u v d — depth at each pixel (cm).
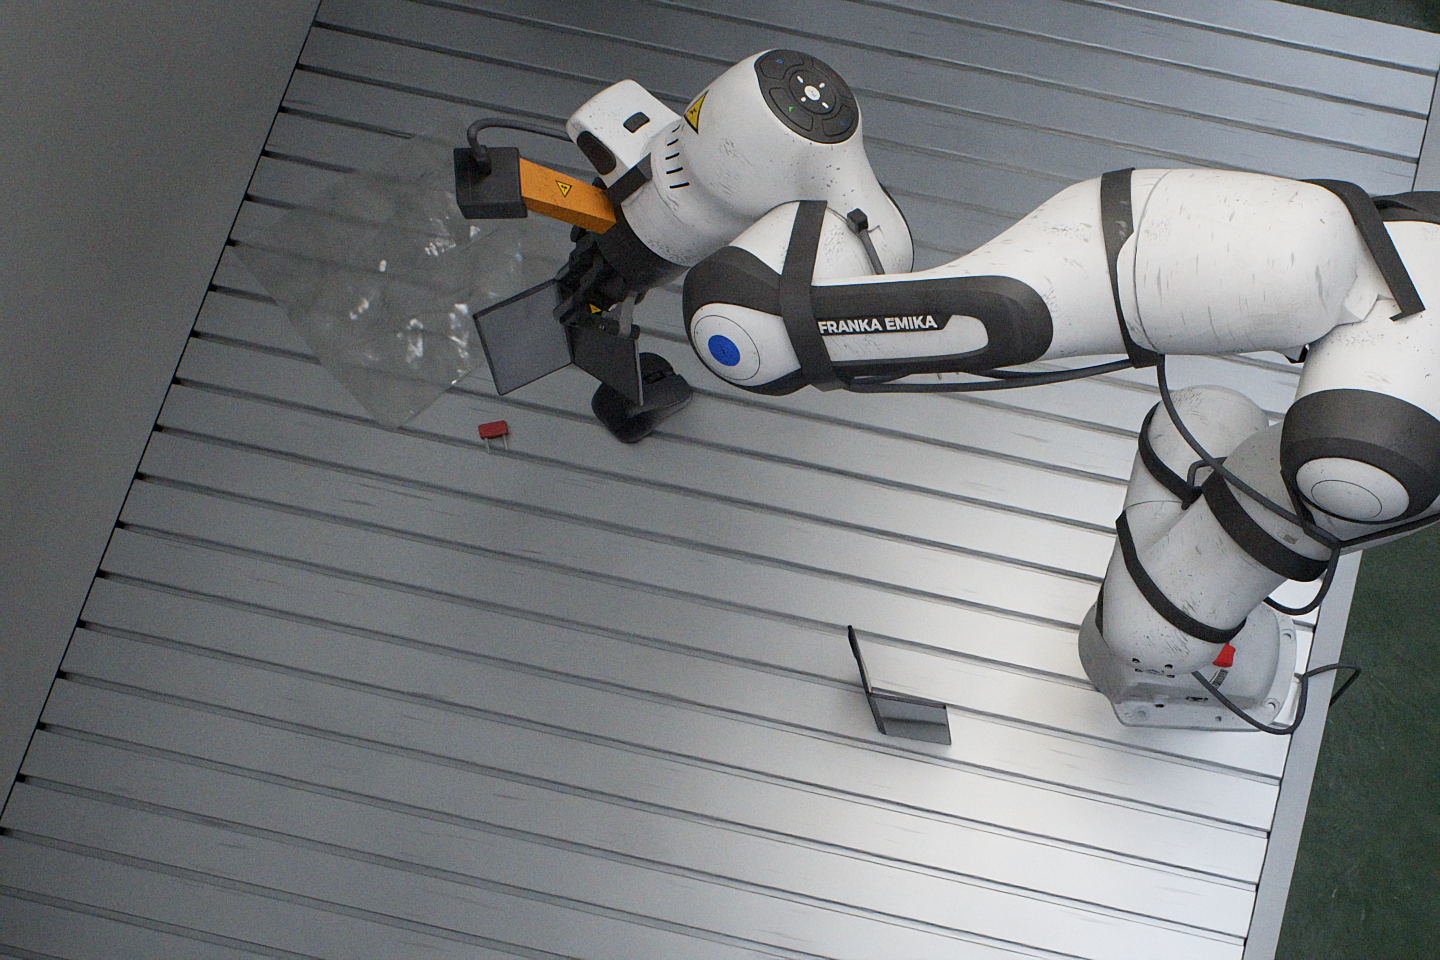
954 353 91.0
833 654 154.0
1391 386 84.5
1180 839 150.6
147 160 147.6
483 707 152.6
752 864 149.7
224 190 160.2
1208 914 149.1
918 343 91.1
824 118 93.0
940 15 169.1
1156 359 91.9
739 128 93.0
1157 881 149.7
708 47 167.8
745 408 159.3
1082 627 153.9
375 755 151.5
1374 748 227.3
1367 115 166.8
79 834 149.7
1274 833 151.1
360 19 168.1
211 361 159.8
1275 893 149.9
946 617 154.9
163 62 146.5
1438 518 96.4
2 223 131.9
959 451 159.8
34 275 137.0
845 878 149.5
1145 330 88.2
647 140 101.6
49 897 149.6
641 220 102.4
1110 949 148.3
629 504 157.0
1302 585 156.0
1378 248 84.7
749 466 158.0
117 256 146.8
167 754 152.6
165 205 151.8
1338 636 155.2
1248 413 119.3
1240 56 168.2
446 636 154.0
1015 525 157.0
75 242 140.9
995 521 157.0
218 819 150.6
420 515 156.6
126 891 148.6
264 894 149.9
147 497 156.7
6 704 146.9
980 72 168.5
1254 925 149.2
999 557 156.6
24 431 140.4
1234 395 119.3
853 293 90.4
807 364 94.1
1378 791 226.0
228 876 149.0
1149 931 148.7
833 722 152.6
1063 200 88.5
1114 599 117.7
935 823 150.7
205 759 151.6
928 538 156.6
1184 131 166.2
